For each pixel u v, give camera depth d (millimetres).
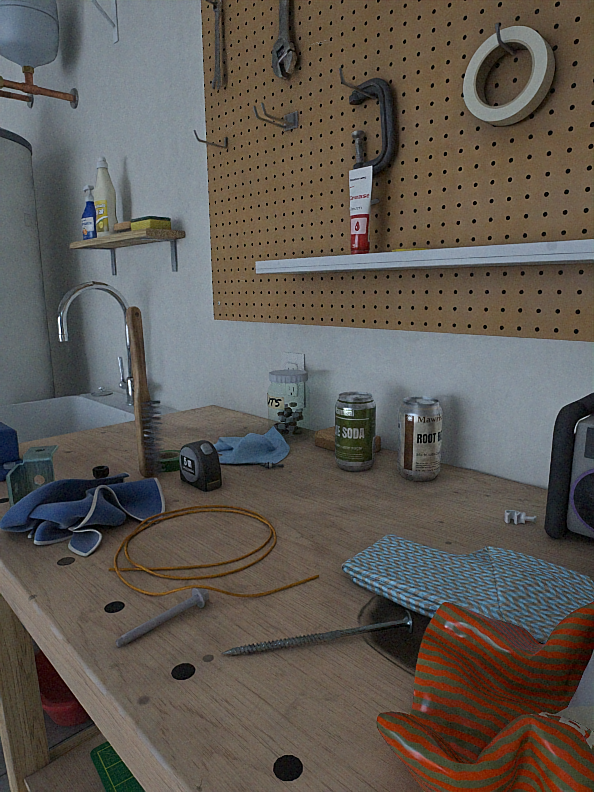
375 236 887
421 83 784
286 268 913
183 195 1318
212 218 1203
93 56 1550
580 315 674
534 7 655
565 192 665
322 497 744
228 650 423
